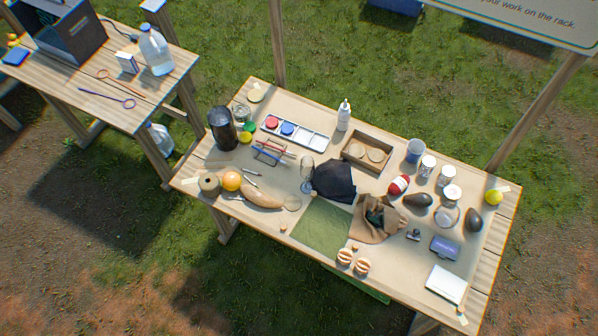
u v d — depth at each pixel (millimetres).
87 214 2457
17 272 2297
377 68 2977
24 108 2833
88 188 2539
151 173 2585
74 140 2706
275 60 1933
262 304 2203
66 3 1905
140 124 1886
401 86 2896
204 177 1679
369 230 1652
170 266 2304
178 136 2714
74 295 2234
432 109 2800
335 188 1722
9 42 2681
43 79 2016
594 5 1088
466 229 1654
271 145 1824
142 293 2236
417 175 1771
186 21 3220
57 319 2177
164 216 2447
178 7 3296
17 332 2148
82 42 2005
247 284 2253
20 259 2332
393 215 1619
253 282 2258
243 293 2231
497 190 1677
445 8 1295
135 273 2288
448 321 1489
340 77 2940
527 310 2177
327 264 1598
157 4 2245
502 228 1655
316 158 1815
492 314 2169
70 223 2431
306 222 1672
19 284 2265
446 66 2980
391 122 2752
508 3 1190
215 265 2305
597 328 2133
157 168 2330
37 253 2347
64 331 2148
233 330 2142
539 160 2605
